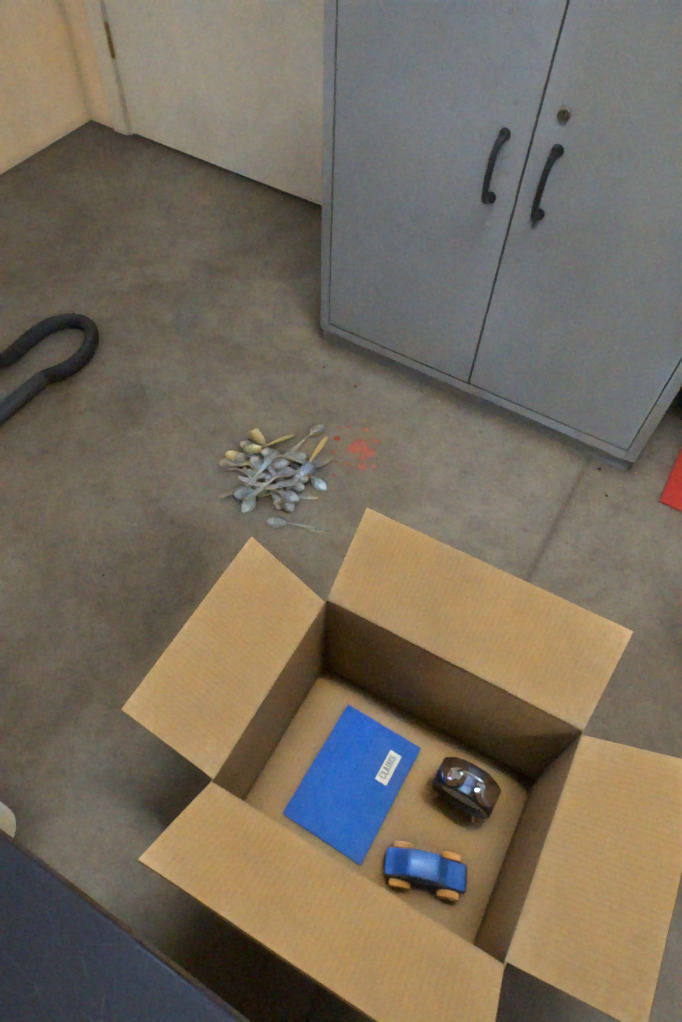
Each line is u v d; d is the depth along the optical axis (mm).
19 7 1964
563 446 1596
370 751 1184
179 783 1155
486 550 1430
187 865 776
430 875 1030
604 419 1479
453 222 1335
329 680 1258
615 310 1290
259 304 1839
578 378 1439
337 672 1261
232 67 1911
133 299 1833
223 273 1906
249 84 1920
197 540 1421
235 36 1842
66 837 1105
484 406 1644
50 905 410
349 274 1562
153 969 395
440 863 1042
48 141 2223
